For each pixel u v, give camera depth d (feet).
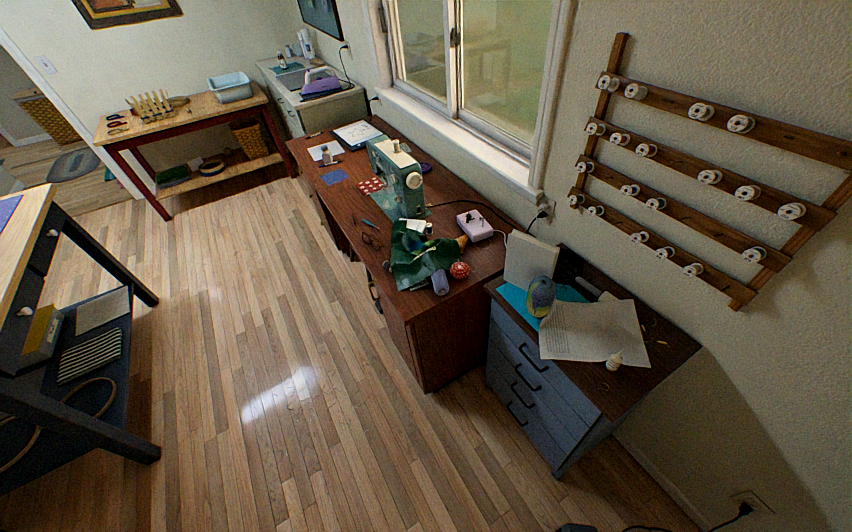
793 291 2.388
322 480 4.910
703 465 3.819
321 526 4.533
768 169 2.222
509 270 3.672
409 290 4.084
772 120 2.026
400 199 4.850
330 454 5.145
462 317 4.567
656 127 2.714
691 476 4.060
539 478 4.752
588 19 2.815
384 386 5.842
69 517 4.796
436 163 6.147
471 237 4.535
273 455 5.188
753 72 2.086
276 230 9.095
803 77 1.916
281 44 10.291
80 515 4.805
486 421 5.330
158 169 10.513
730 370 3.051
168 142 10.246
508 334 3.888
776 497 3.195
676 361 3.041
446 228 4.849
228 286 7.757
